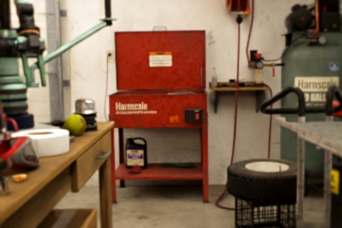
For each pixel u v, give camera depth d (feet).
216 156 13.767
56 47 13.372
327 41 11.586
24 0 4.469
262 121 13.598
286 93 5.942
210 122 13.652
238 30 12.240
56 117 13.606
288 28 12.233
